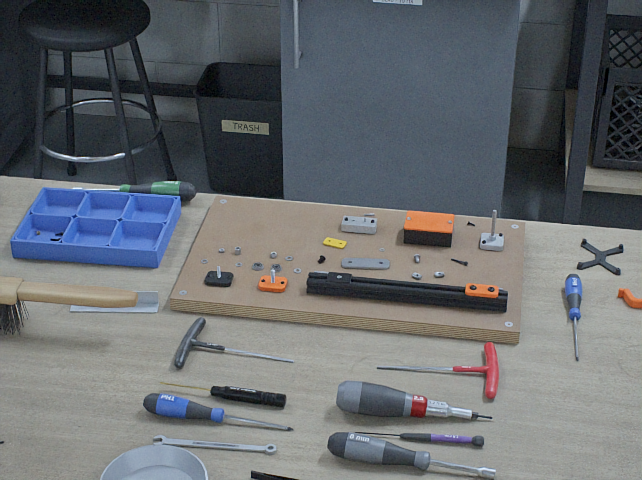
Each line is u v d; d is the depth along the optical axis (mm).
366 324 1530
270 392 1412
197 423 1390
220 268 1611
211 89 3494
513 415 1400
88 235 1701
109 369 1469
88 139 3754
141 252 1632
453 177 2984
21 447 1357
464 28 2772
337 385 1444
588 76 2829
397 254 1638
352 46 2840
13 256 1663
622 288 1584
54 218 1703
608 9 3428
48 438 1369
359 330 1531
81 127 3818
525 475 1321
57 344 1508
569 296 1565
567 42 3500
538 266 1647
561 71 3551
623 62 3505
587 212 3408
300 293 1565
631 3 3408
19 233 1667
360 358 1485
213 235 1677
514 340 1507
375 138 2961
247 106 3309
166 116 3844
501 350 1498
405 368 1465
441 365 1474
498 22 2751
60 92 3859
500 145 2917
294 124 2975
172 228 1709
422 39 2802
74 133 3786
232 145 3393
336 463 1336
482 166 2955
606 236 1707
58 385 1444
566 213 3035
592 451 1352
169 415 1388
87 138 3759
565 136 3258
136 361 1481
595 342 1511
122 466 1300
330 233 1681
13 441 1365
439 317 1523
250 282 1585
